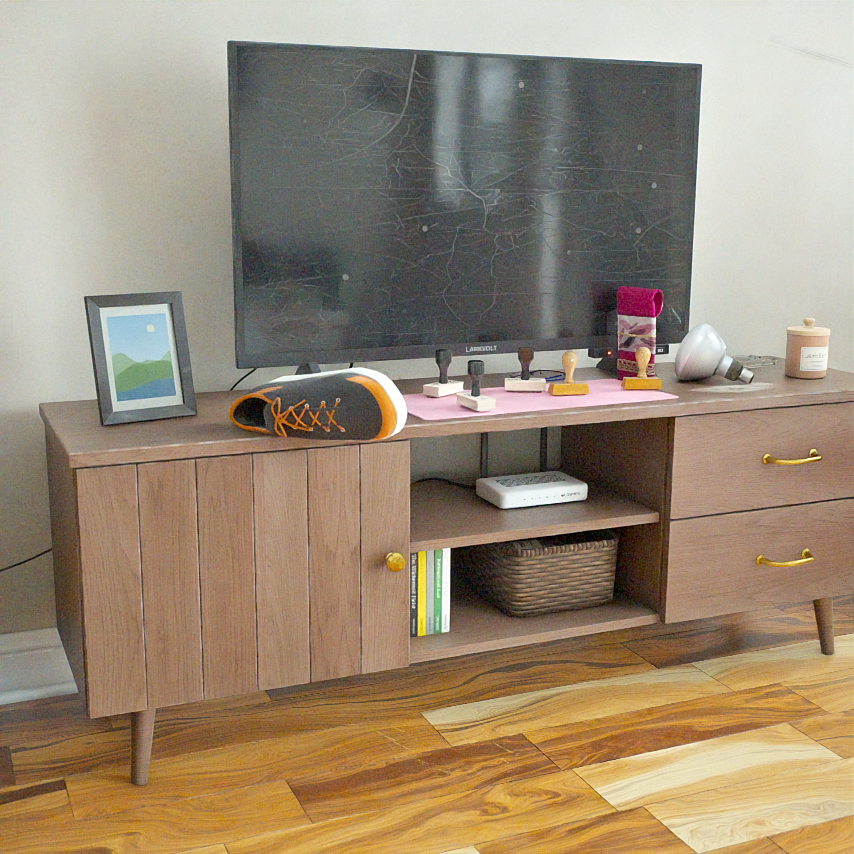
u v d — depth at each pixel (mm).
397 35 2342
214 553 1885
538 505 2290
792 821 1866
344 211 2147
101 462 1780
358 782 1978
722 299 2766
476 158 2228
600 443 2426
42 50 2096
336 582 1979
